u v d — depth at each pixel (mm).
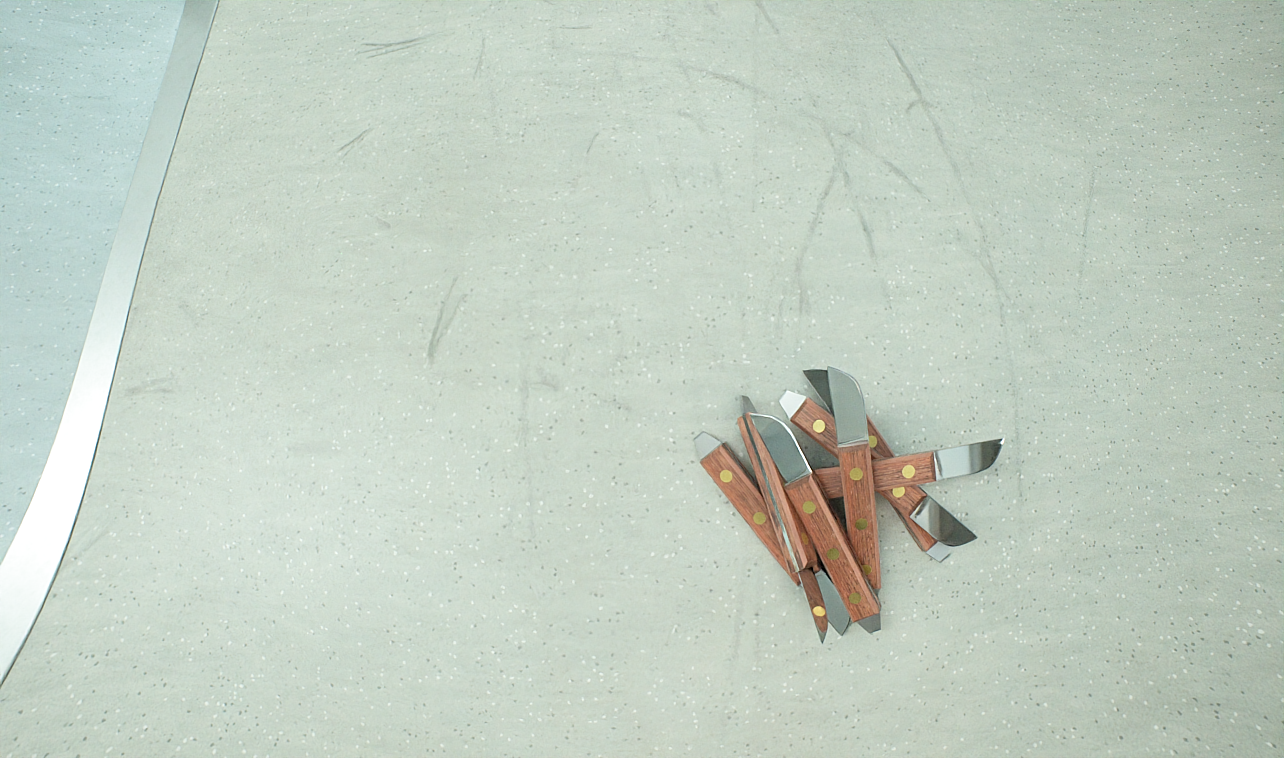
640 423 450
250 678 392
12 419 446
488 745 385
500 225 491
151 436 443
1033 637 402
